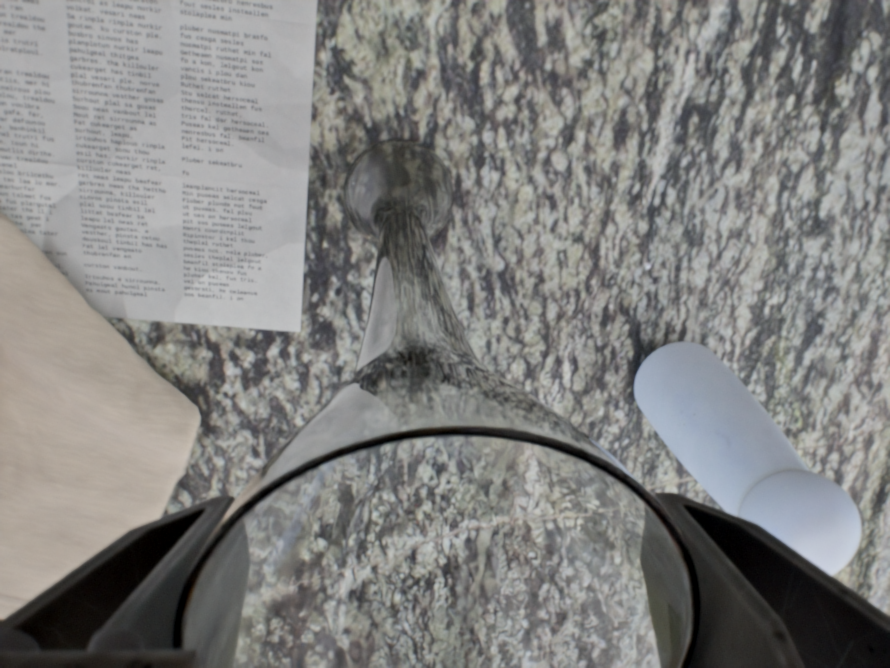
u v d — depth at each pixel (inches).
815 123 13.90
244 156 13.07
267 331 14.46
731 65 13.31
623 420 16.14
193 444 14.46
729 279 15.03
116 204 13.18
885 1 13.12
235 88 12.61
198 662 2.01
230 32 12.25
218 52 12.35
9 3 11.75
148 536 3.93
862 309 15.63
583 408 15.91
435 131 13.25
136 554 3.89
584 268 14.61
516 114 13.27
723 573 3.36
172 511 15.91
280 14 12.22
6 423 14.49
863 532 18.19
